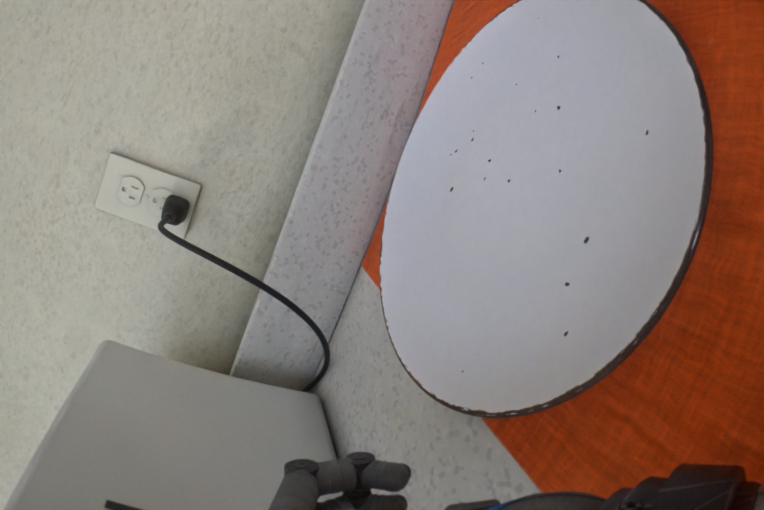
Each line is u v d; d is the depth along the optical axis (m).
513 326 0.174
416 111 0.417
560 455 0.121
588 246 0.150
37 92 0.381
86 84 0.392
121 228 0.411
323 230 0.409
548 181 0.190
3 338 0.390
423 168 0.328
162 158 0.414
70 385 0.410
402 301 0.273
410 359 0.225
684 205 0.100
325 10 0.433
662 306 0.093
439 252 0.269
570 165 0.178
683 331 0.098
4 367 0.391
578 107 0.183
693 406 0.081
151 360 0.328
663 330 0.106
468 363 0.186
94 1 0.385
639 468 0.087
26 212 0.388
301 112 0.438
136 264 0.417
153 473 0.204
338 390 0.352
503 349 0.170
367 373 0.314
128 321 0.420
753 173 0.089
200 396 0.306
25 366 0.397
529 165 0.209
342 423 0.315
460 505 0.066
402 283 0.286
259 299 0.404
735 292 0.084
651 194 0.122
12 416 0.396
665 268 0.100
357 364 0.338
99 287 0.411
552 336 0.145
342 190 0.409
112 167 0.400
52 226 0.396
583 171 0.168
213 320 0.439
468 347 0.195
